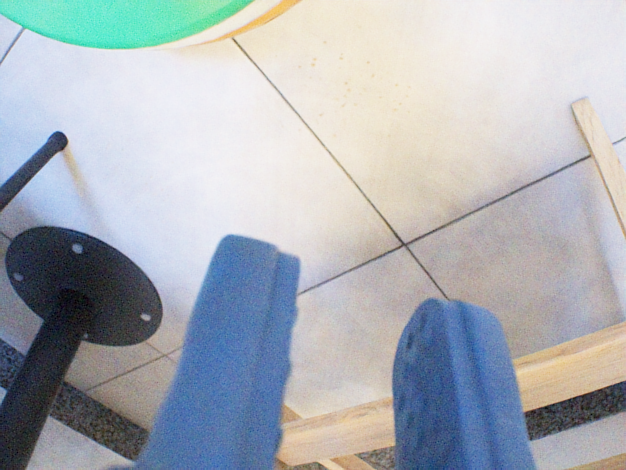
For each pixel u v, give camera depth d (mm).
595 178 589
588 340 341
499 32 477
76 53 528
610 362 346
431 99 541
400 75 524
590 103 500
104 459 1094
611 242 660
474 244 687
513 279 729
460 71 513
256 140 599
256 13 360
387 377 943
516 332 818
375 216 668
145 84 554
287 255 62
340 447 475
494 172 600
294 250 725
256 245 60
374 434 449
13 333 972
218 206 678
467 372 56
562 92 514
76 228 730
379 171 616
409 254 711
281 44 511
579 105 508
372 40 499
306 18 488
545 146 566
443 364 58
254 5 353
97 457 1081
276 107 566
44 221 726
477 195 627
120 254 755
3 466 564
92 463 1062
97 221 716
